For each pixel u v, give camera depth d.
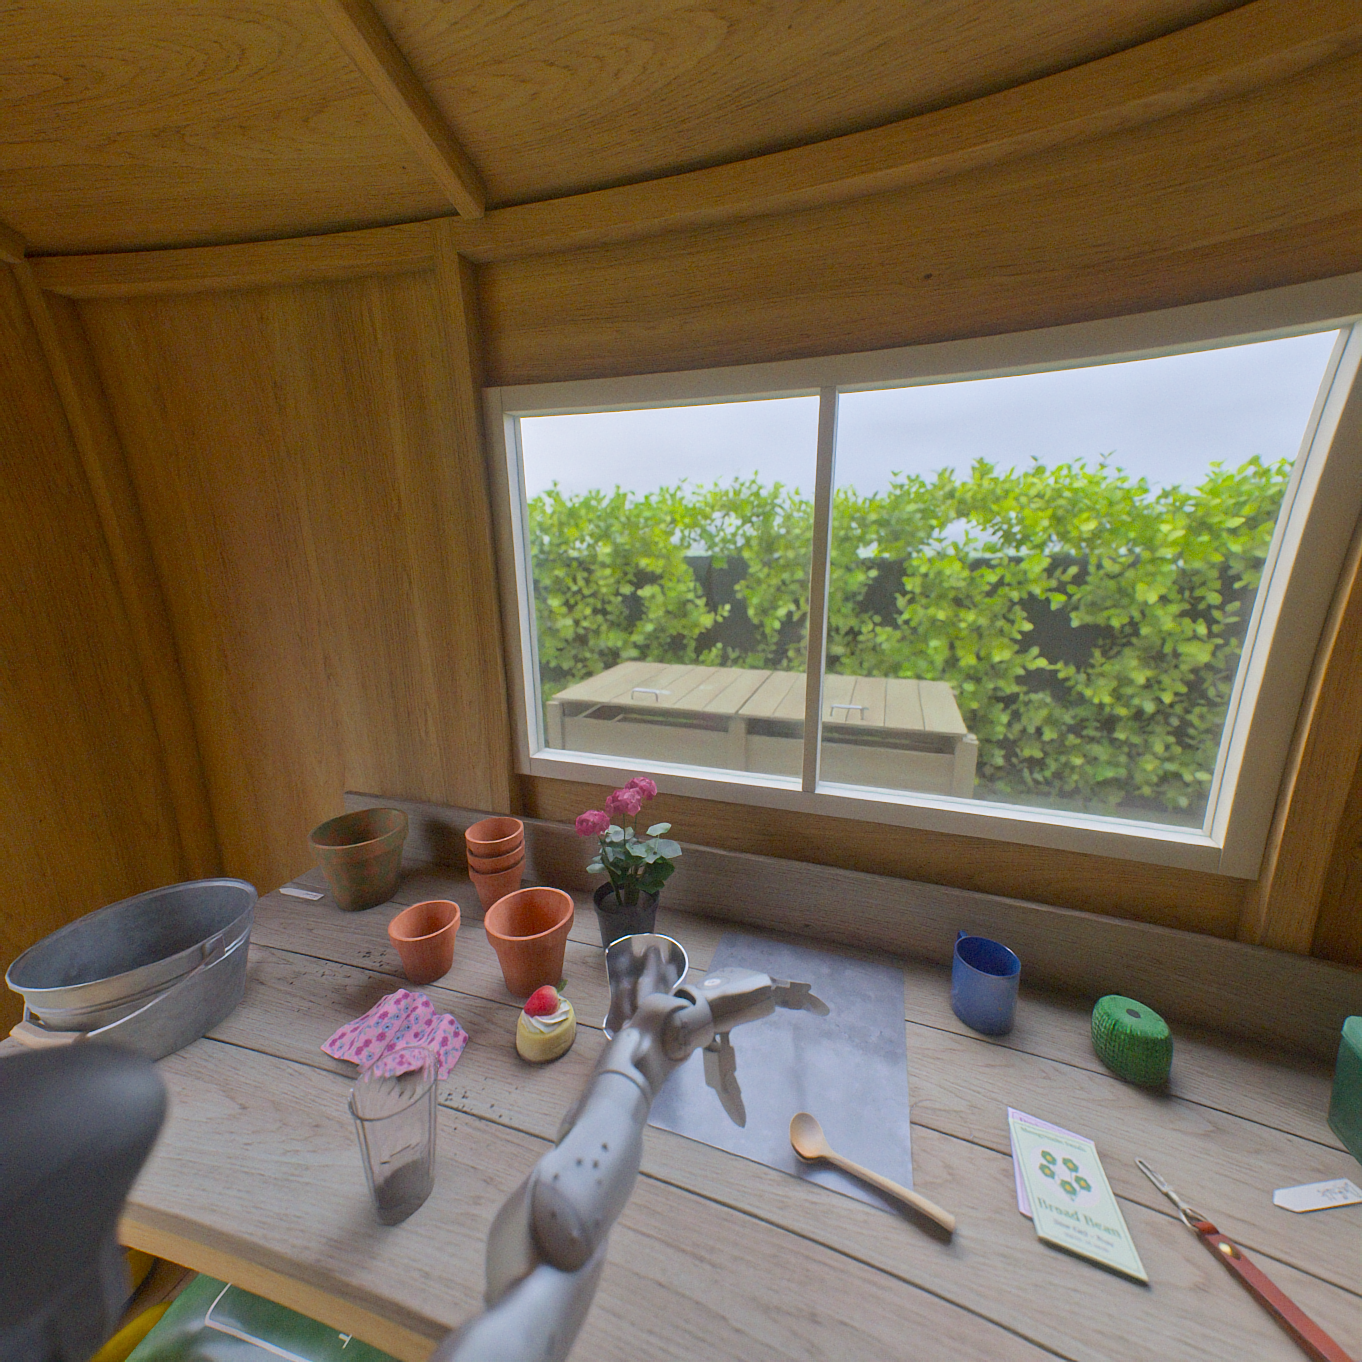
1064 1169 0.666
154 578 1.404
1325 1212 0.662
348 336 1.114
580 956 0.978
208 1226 0.638
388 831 1.186
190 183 1.012
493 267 1.000
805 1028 0.834
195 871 1.545
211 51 0.823
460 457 1.048
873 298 0.839
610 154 0.846
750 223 0.867
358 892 1.091
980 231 0.788
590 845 1.127
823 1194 0.637
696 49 0.724
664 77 0.753
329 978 0.944
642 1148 0.481
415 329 1.069
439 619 1.197
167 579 1.404
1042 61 0.713
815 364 0.857
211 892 0.948
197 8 0.785
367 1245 0.608
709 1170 0.658
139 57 0.852
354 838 1.175
